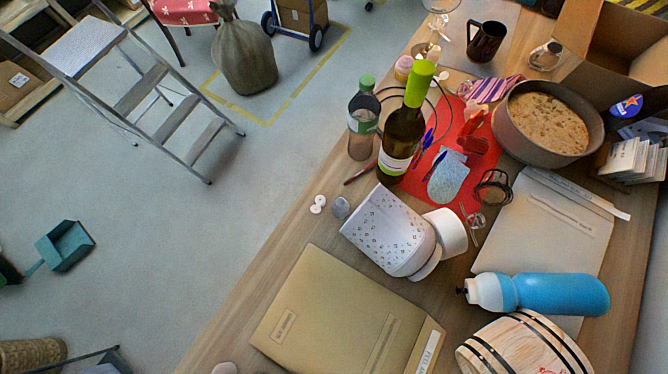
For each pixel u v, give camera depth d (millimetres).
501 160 614
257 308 503
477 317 487
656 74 594
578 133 580
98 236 1479
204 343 481
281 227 564
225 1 1392
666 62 583
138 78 1950
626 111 549
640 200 567
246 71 1643
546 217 536
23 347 1085
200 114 1800
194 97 1362
